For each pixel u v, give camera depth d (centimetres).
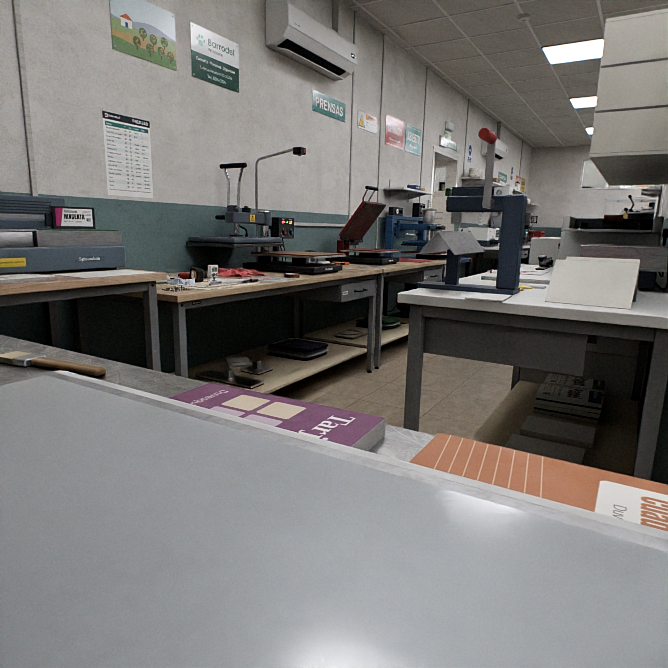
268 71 368.5
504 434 233.8
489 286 166.0
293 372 326.7
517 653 11.6
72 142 251.6
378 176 535.1
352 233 438.2
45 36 234.5
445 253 541.8
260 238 321.0
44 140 240.0
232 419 26.8
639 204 1088.5
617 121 169.7
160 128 294.9
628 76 166.1
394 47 531.4
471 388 360.9
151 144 291.1
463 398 339.0
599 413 247.6
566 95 719.5
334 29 428.4
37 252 184.7
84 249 200.1
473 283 189.5
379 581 13.9
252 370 322.0
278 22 352.6
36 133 236.5
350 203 490.7
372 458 22.6
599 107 171.6
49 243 190.0
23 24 226.0
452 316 152.1
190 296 220.2
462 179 775.6
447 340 157.9
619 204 1107.3
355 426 45.1
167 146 300.8
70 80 246.9
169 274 304.3
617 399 286.9
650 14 160.4
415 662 11.3
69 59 245.2
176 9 294.0
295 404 50.4
